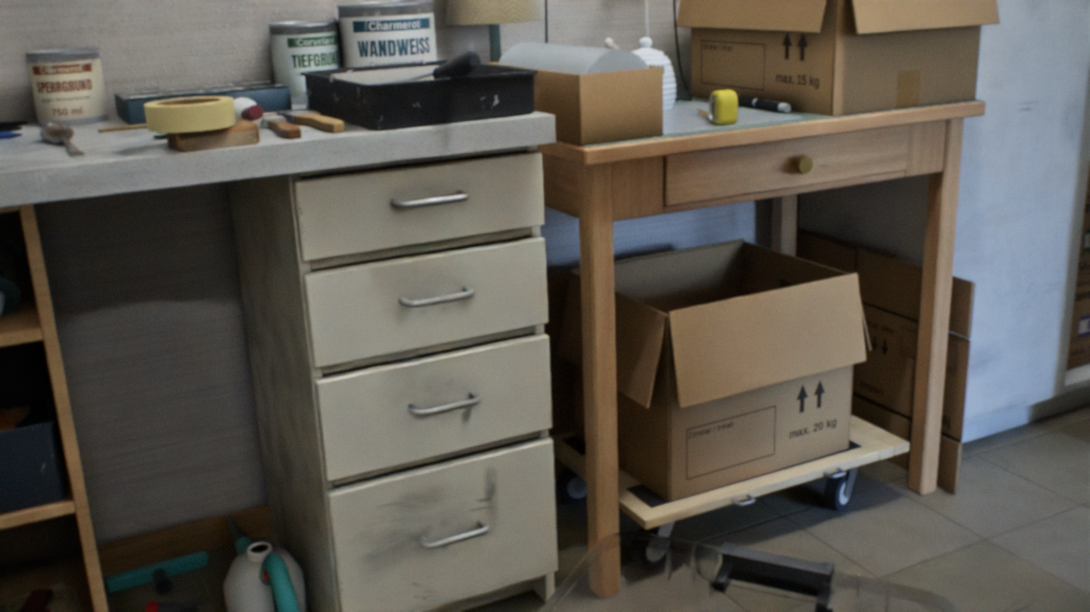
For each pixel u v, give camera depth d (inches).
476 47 77.52
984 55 76.92
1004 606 66.72
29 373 66.38
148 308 71.69
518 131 57.24
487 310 60.90
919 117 69.90
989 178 80.28
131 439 73.35
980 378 85.46
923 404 79.11
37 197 47.50
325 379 57.72
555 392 83.77
